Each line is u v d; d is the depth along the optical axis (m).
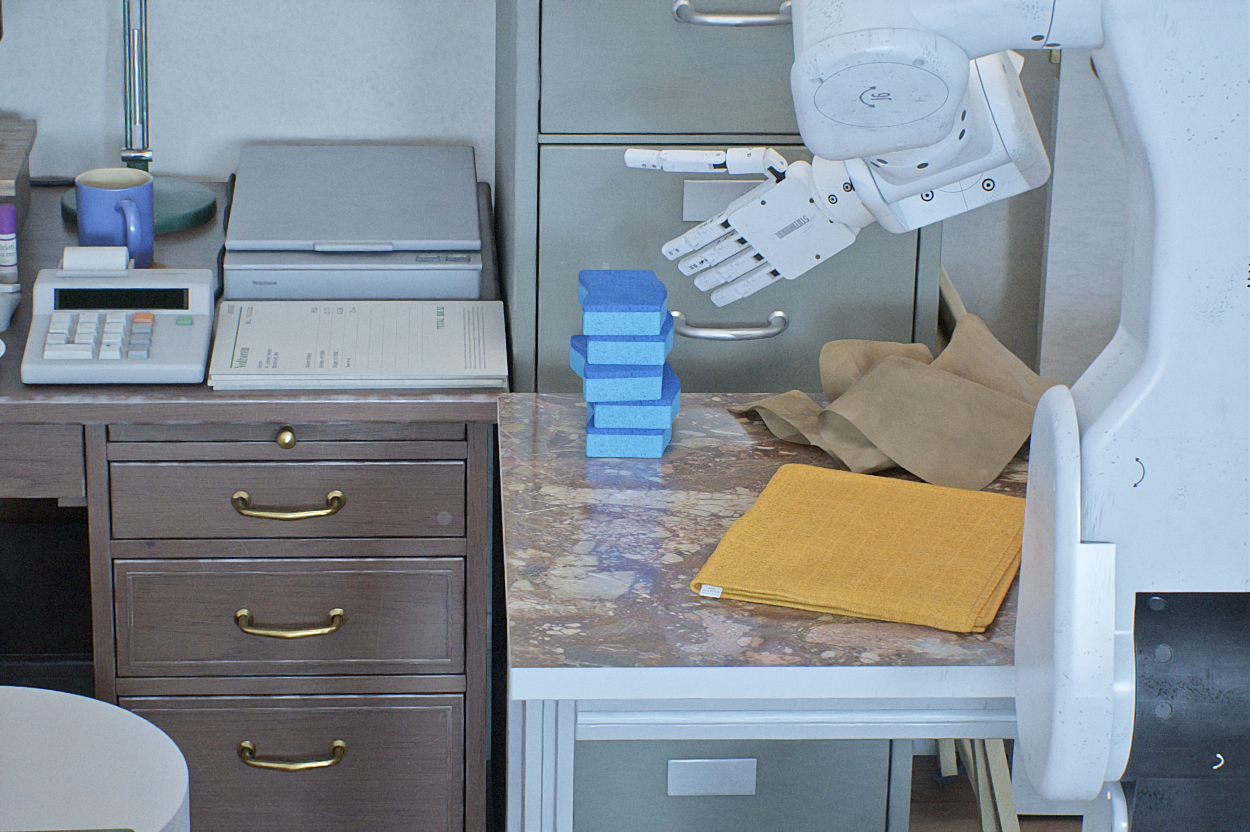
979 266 3.800
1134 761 2.011
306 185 3.454
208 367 3.083
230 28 3.644
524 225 3.053
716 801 3.278
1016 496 2.667
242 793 3.185
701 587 2.467
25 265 3.368
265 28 3.646
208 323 3.115
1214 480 1.974
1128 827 2.057
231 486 3.072
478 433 3.070
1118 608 1.990
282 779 3.183
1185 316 1.949
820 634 2.399
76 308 3.118
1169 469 1.971
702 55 3.007
